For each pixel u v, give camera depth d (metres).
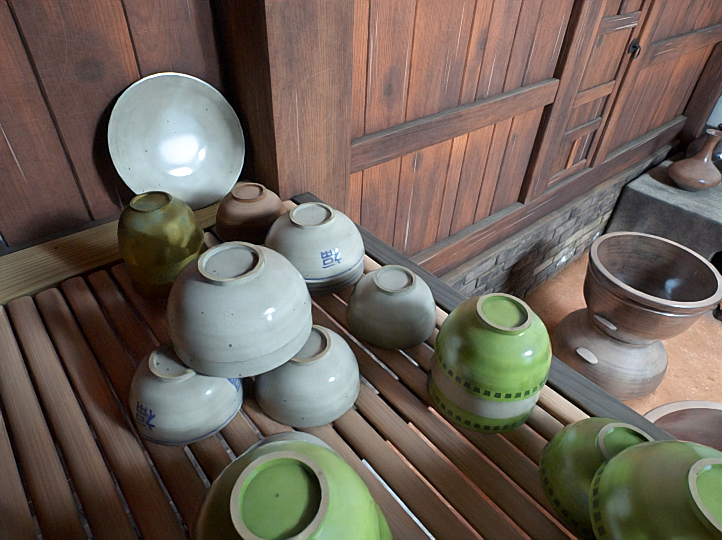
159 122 0.816
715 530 0.314
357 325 0.618
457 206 1.663
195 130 0.858
